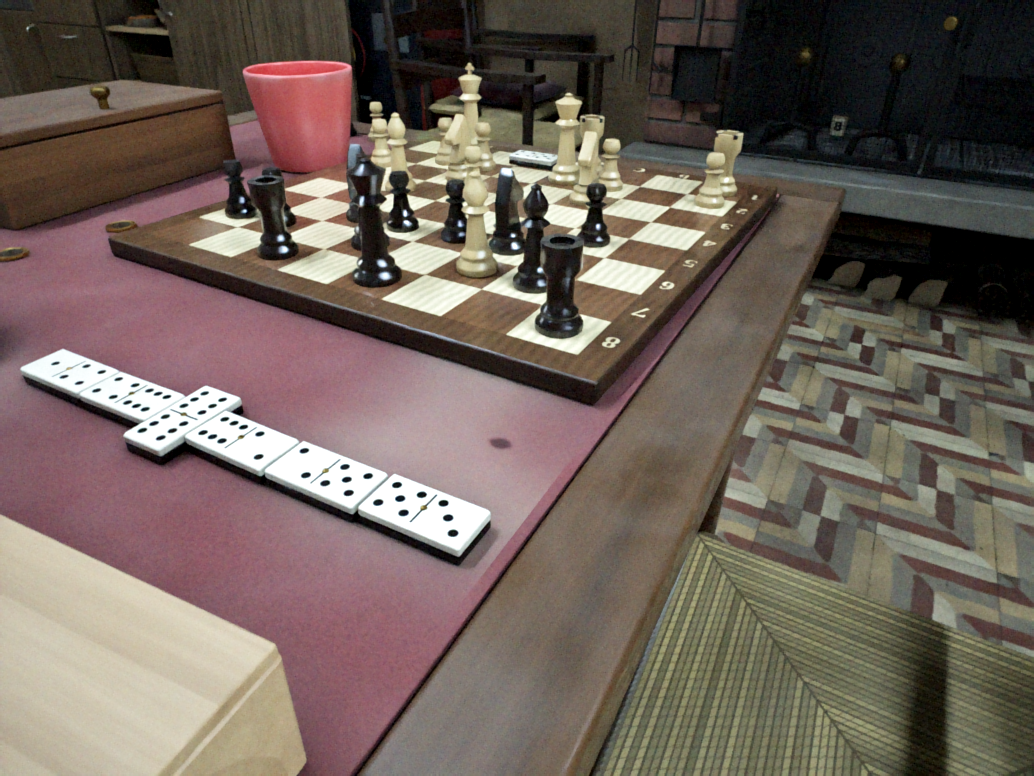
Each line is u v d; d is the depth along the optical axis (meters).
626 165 0.705
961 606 1.178
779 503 1.395
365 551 0.269
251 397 0.360
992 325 2.081
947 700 0.531
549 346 0.379
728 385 0.373
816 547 1.292
